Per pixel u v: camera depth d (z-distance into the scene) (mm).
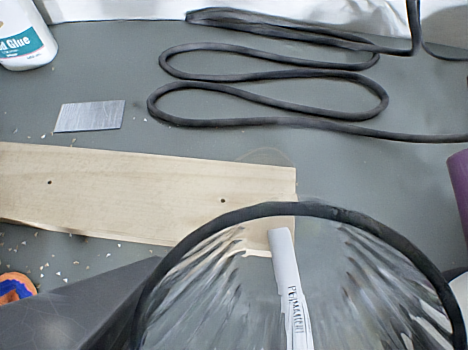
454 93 262
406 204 212
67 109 248
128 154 207
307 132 239
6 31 226
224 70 269
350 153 231
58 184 197
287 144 234
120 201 192
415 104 255
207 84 253
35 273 188
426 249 197
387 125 243
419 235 201
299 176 222
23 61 260
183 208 190
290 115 247
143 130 239
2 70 275
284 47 284
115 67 272
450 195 215
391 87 263
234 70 269
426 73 273
